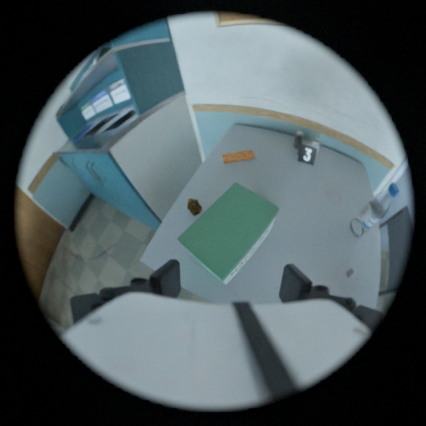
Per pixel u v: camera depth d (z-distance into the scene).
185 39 0.351
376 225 0.310
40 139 0.662
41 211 1.047
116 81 0.619
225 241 0.260
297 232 0.368
